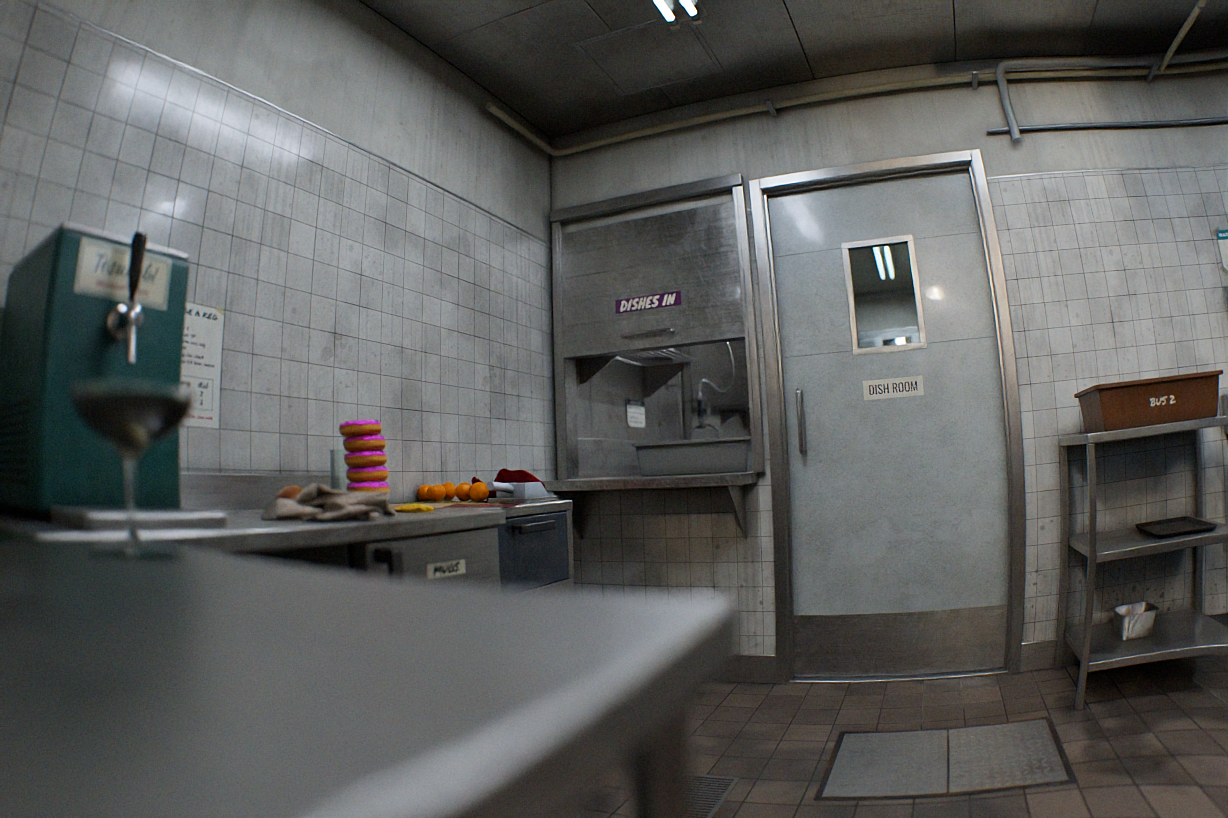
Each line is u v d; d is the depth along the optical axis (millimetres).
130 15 1220
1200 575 1807
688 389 4645
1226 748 1147
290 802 133
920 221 2553
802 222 2761
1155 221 2048
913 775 1507
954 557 2368
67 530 704
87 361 869
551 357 3089
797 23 2317
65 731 144
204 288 1501
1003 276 2330
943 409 2452
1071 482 2148
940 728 1792
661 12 2206
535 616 385
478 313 2606
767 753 1841
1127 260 2105
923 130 2515
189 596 387
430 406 2300
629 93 2848
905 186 2589
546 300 3092
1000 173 2367
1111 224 2142
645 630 341
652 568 2811
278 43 1712
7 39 963
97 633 256
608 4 2213
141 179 1311
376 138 2129
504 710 220
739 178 2777
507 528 1781
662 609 393
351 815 132
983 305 2419
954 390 2441
